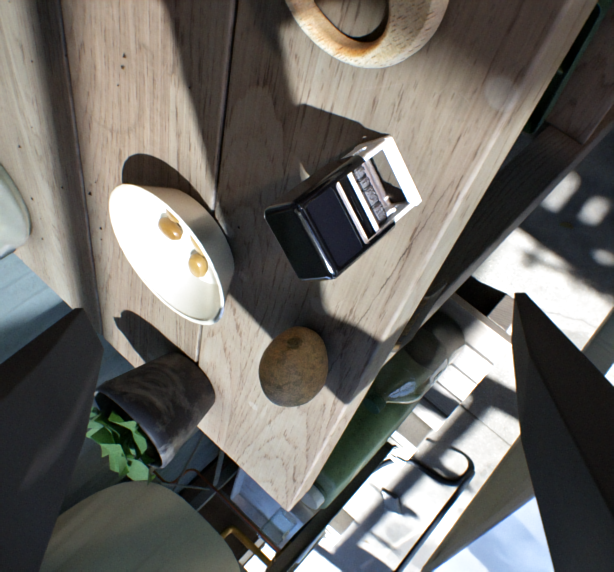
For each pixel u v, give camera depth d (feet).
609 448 0.233
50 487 0.339
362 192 0.937
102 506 5.305
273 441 1.913
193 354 1.935
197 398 1.918
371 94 0.938
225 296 1.406
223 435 2.166
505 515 1.223
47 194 1.967
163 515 5.348
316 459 1.792
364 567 9.531
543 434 0.280
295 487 2.008
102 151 1.579
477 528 1.395
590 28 2.724
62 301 3.980
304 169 1.128
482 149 0.868
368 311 1.241
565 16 0.710
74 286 2.293
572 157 2.998
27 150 1.875
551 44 0.741
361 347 1.327
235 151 1.228
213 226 1.387
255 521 8.487
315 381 1.350
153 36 1.192
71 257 2.144
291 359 1.312
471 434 5.923
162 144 1.383
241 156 1.225
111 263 1.949
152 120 1.355
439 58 0.832
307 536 5.773
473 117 0.849
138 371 1.914
